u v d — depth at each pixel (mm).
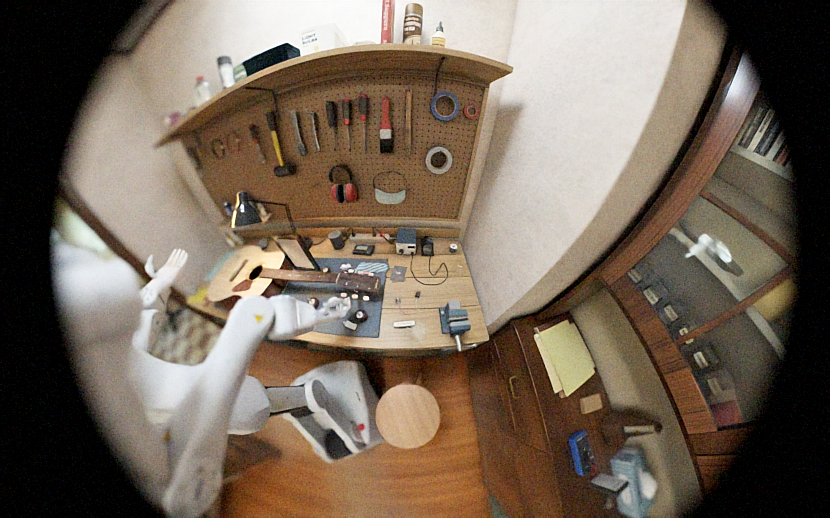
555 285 411
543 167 328
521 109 358
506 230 532
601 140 159
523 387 421
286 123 406
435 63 301
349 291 623
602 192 182
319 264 711
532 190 384
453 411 828
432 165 638
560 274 359
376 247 855
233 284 422
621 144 124
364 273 703
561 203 287
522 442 314
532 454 244
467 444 636
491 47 306
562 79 185
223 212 598
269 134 412
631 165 126
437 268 779
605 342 364
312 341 447
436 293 670
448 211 823
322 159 556
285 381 774
